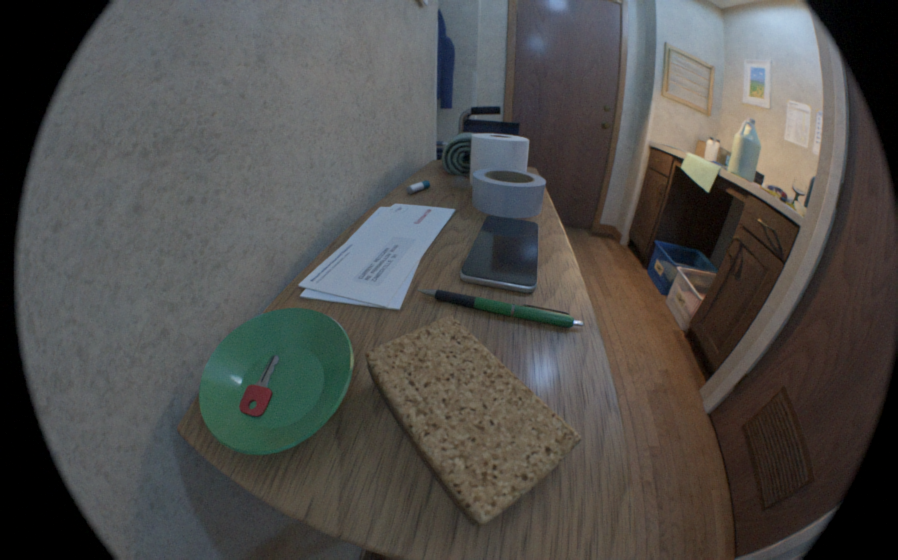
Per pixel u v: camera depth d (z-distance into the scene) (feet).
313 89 0.779
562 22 4.269
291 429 0.383
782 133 2.007
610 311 4.430
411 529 0.294
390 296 0.744
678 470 1.972
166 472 0.269
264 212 0.712
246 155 0.581
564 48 4.686
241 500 0.510
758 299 2.035
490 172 1.400
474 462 0.321
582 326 0.660
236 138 0.524
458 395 0.414
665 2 2.685
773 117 2.116
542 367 0.572
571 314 0.717
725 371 2.385
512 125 2.939
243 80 0.465
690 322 3.622
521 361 0.587
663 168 4.561
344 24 0.782
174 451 0.325
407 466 0.388
